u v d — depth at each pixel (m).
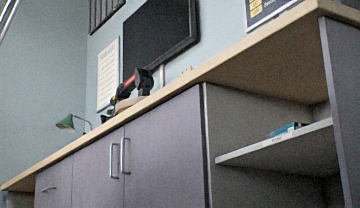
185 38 2.580
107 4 3.597
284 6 2.085
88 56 3.827
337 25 1.253
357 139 1.160
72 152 2.371
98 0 3.728
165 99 1.746
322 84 1.668
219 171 1.528
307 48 1.406
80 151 2.305
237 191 1.544
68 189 2.347
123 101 2.202
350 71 1.225
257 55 1.435
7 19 0.628
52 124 3.530
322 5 1.207
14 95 3.441
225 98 1.633
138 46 3.006
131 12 3.325
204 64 1.544
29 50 3.601
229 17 2.414
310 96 1.773
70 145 2.347
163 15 2.811
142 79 2.627
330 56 1.199
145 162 1.800
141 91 2.621
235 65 1.495
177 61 2.745
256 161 1.517
